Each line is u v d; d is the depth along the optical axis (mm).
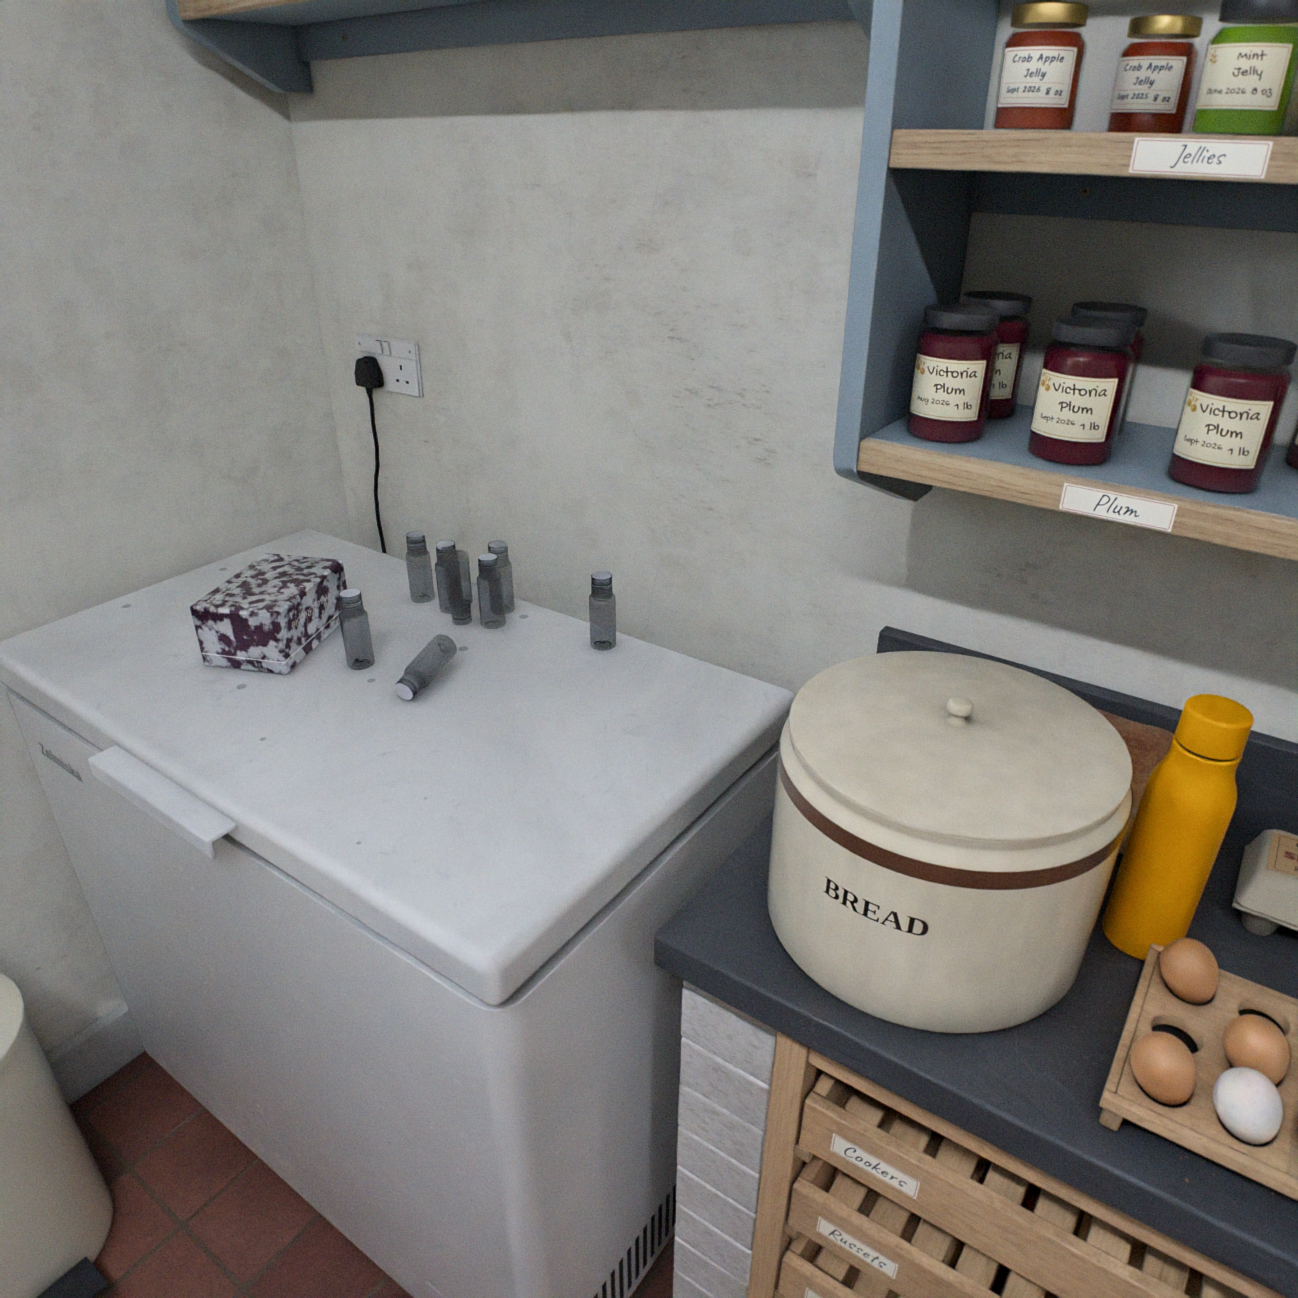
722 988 829
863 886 721
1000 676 857
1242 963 820
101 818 1224
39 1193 1223
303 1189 1369
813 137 983
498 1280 1044
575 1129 971
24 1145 1190
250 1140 1434
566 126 1149
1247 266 808
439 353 1432
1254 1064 665
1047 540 1007
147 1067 1639
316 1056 1095
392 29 1218
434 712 1094
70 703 1117
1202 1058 695
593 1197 1063
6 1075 1155
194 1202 1424
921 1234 948
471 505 1525
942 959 718
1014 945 709
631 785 972
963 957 714
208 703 1110
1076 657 1039
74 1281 1269
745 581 1265
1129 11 783
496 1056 829
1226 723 715
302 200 1477
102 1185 1382
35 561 1302
